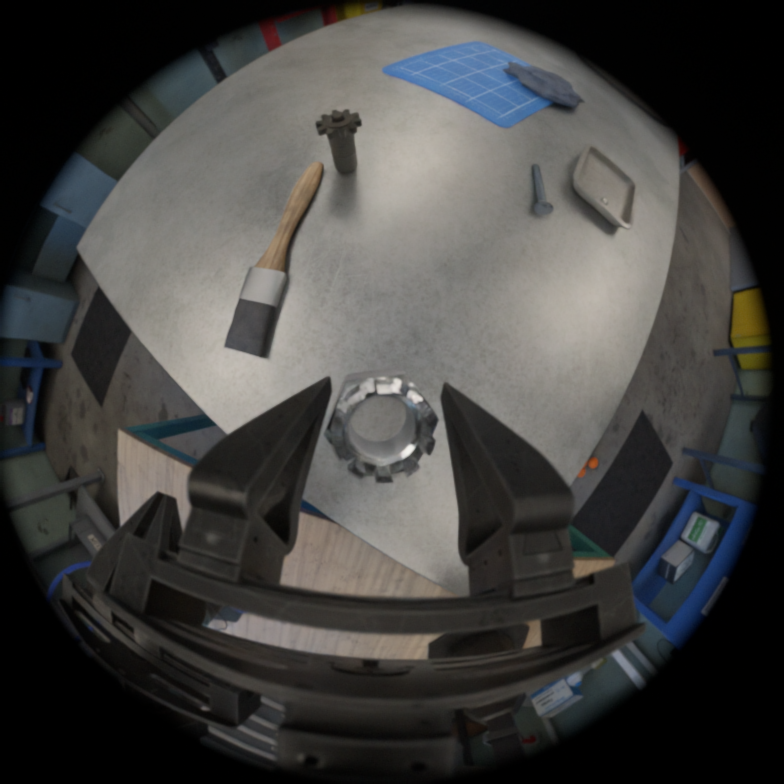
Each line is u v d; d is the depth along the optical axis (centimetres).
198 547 5.8
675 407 112.7
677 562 82.1
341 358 25.4
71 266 116.8
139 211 25.3
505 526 6.7
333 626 5.0
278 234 24.1
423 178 24.7
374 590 40.2
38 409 121.0
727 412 111.1
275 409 9.9
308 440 11.3
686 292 110.0
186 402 117.2
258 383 25.6
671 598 85.4
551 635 6.2
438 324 25.2
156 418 117.8
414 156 24.7
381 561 40.0
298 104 24.5
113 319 116.7
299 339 25.5
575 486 115.2
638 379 113.0
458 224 24.9
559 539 6.2
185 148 24.9
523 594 5.4
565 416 25.2
